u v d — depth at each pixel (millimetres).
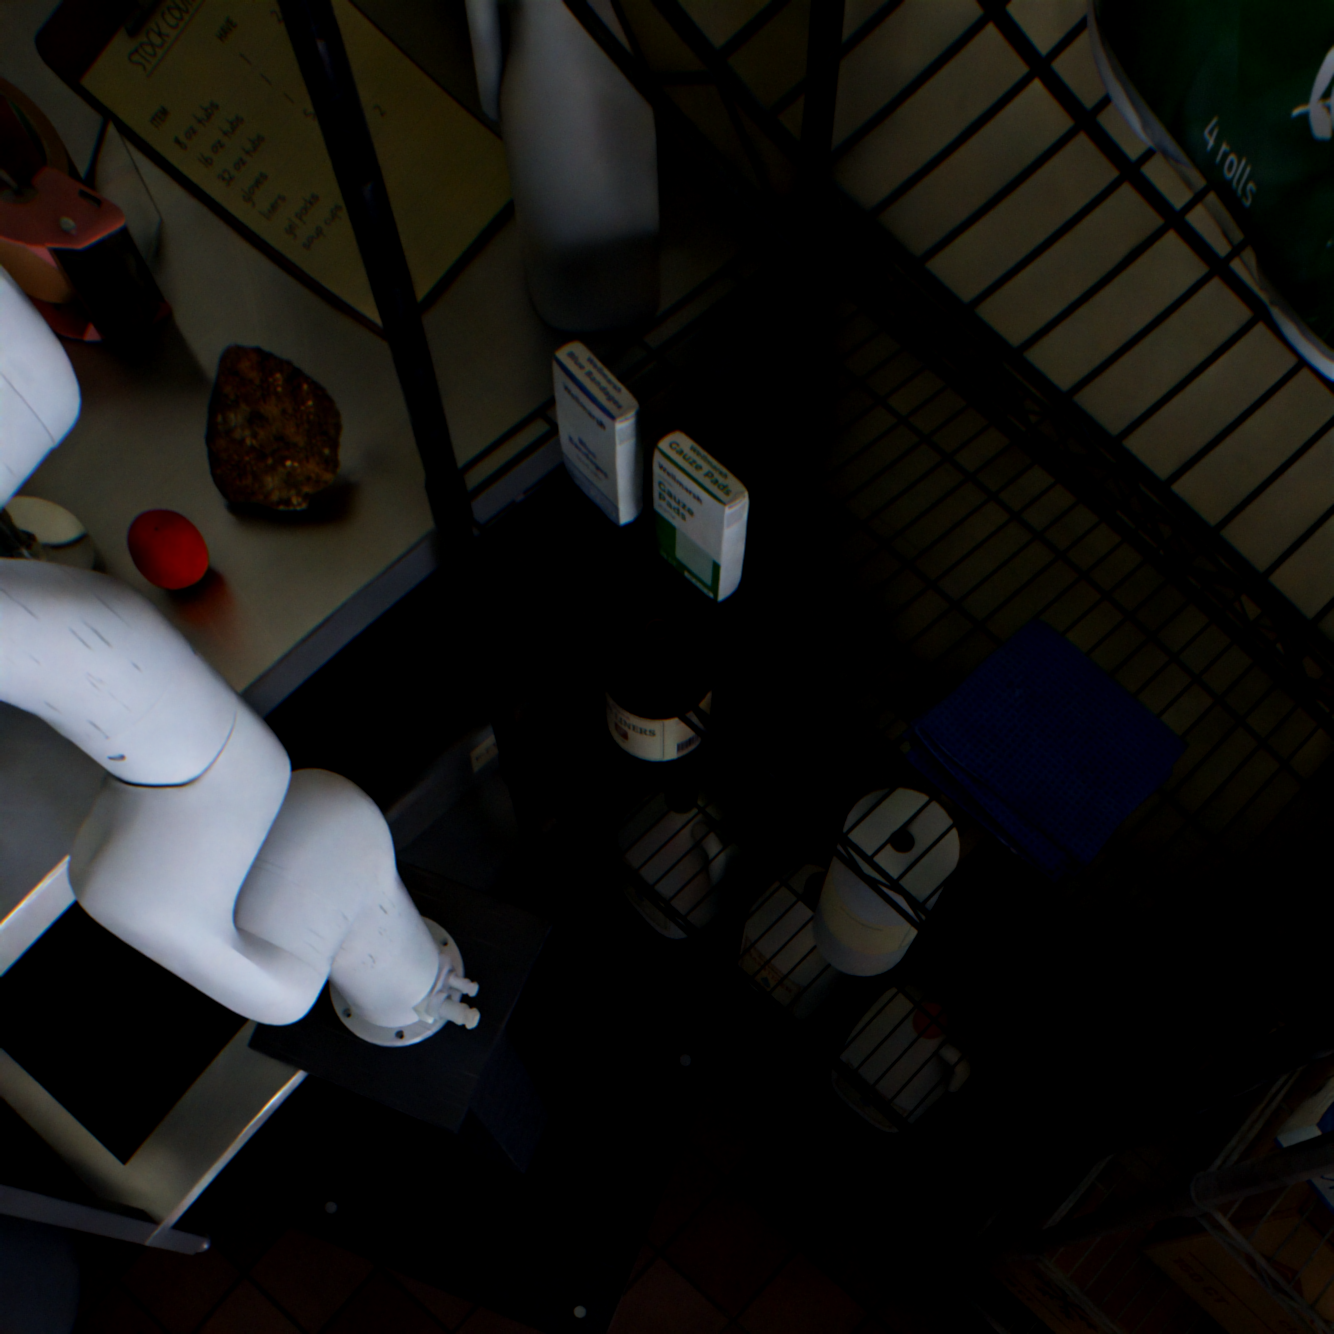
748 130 800
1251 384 701
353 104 486
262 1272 1593
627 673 765
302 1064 936
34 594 431
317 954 675
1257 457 743
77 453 760
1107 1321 1221
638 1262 1692
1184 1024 792
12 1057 1358
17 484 444
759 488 1160
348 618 809
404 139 812
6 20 770
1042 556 976
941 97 688
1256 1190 736
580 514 1451
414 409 643
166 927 559
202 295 782
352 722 1456
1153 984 1398
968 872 1577
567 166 706
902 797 969
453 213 816
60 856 745
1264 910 1124
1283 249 345
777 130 337
